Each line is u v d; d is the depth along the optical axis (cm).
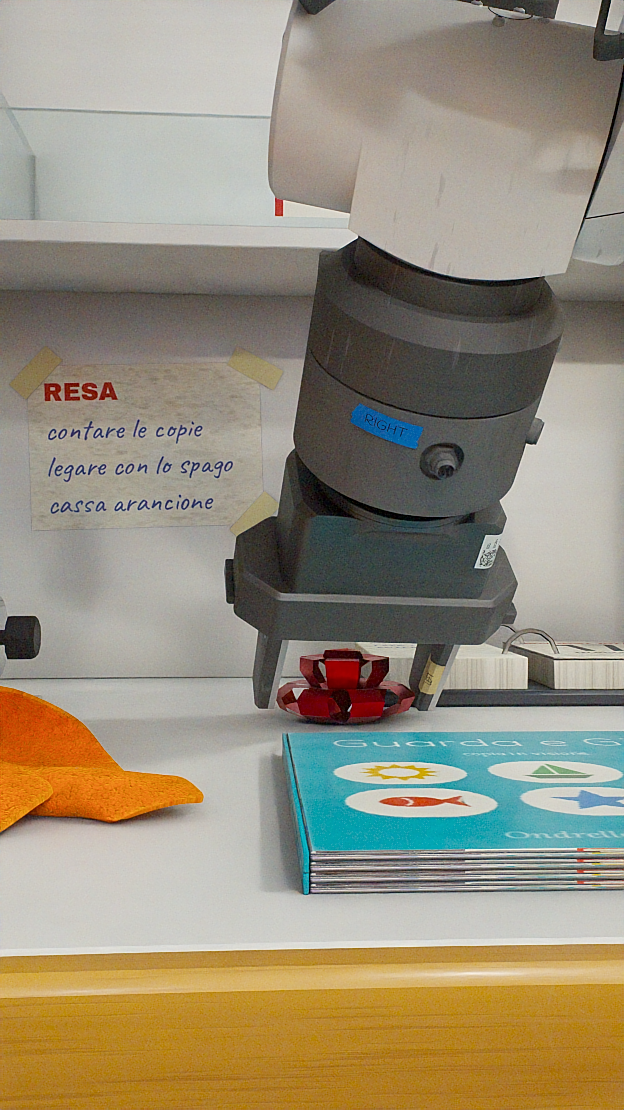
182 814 29.6
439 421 33.7
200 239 55.6
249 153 65.8
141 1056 17.9
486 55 28.9
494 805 26.8
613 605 67.0
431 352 32.1
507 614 43.9
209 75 65.7
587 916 21.1
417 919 20.9
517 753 34.3
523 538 66.7
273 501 65.6
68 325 65.0
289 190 31.9
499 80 28.8
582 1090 18.3
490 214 30.4
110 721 47.2
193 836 27.2
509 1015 18.3
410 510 35.9
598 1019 18.4
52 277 61.8
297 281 62.4
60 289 64.5
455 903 21.9
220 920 20.8
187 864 24.7
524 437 36.4
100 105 65.2
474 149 29.4
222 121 65.7
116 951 19.3
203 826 28.2
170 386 65.3
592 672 53.3
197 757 38.3
